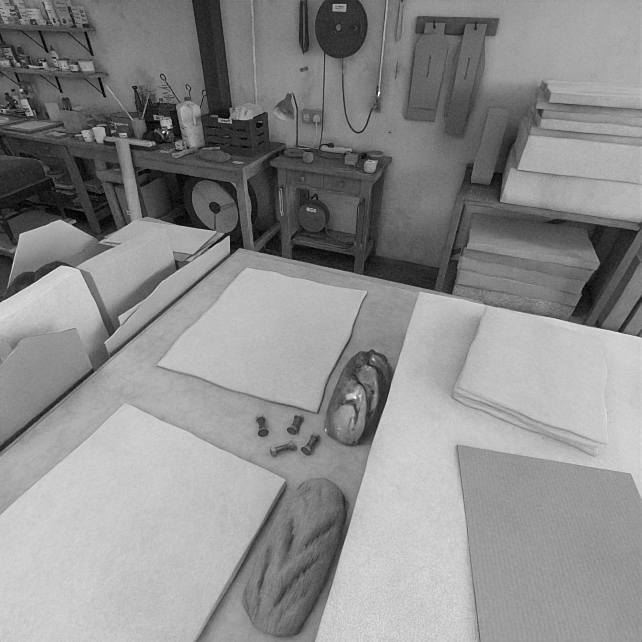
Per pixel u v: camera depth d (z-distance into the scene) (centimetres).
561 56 226.5
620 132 189.1
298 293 147.2
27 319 105.0
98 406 106.1
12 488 87.9
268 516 83.9
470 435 79.9
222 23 284.1
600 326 252.2
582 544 63.2
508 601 57.0
